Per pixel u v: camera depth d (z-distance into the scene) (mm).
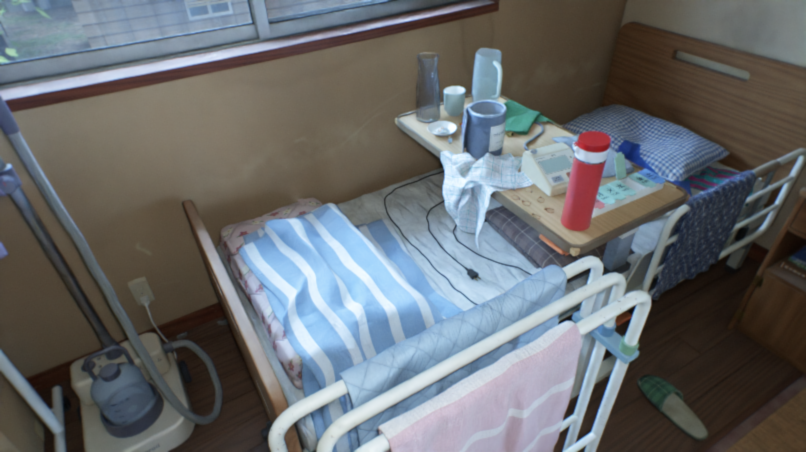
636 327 823
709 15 2022
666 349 1829
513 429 750
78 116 1403
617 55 2349
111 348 1427
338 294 1307
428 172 2081
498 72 1575
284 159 1801
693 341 1855
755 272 2128
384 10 1775
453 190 1428
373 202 1917
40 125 1370
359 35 1687
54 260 1330
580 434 1582
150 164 1568
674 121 2218
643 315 805
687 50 2068
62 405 1627
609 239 1160
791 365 1768
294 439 1108
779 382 1716
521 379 669
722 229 1600
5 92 1324
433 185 2000
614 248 1242
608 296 1337
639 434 1579
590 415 1632
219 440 1599
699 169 1963
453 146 1498
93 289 1685
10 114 1126
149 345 1606
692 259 1620
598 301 1347
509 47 2078
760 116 1920
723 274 2124
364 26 1715
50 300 1631
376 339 1240
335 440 610
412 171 2153
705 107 2082
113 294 1363
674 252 1503
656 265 1511
